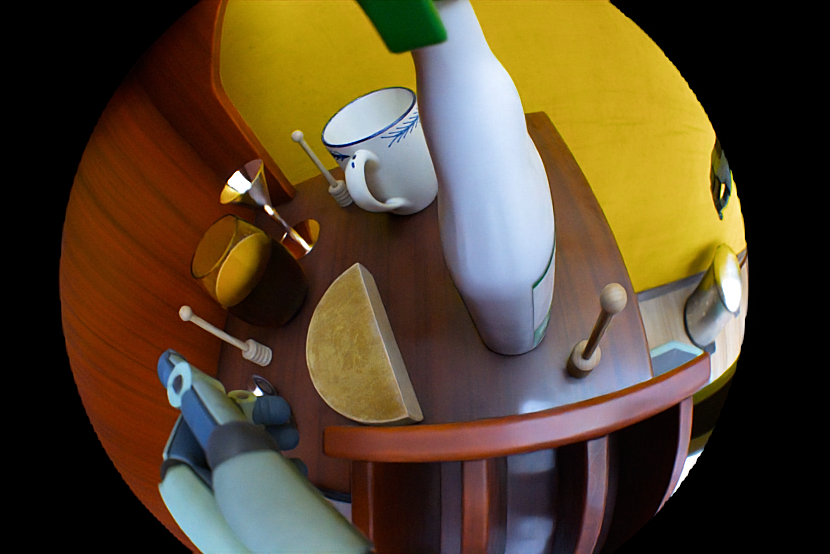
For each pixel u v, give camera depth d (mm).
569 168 267
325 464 218
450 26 69
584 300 207
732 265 453
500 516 110
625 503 94
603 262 213
